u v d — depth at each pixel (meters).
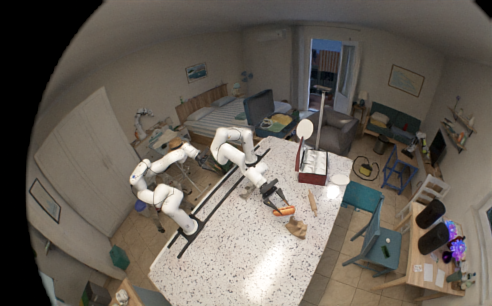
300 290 0.762
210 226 1.012
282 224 1.038
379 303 1.246
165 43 1.516
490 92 0.495
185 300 0.663
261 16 1.748
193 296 0.690
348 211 2.049
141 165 0.689
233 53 3.150
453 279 0.623
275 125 2.346
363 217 1.981
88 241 0.827
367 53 2.307
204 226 1.009
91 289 0.601
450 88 1.417
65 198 0.597
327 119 2.599
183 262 0.824
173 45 1.694
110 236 1.517
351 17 1.451
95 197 1.170
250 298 0.725
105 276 0.999
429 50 1.469
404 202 2.123
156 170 0.800
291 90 3.740
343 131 2.087
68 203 0.656
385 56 2.155
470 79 0.811
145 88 1.736
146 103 1.917
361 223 1.924
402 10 0.598
